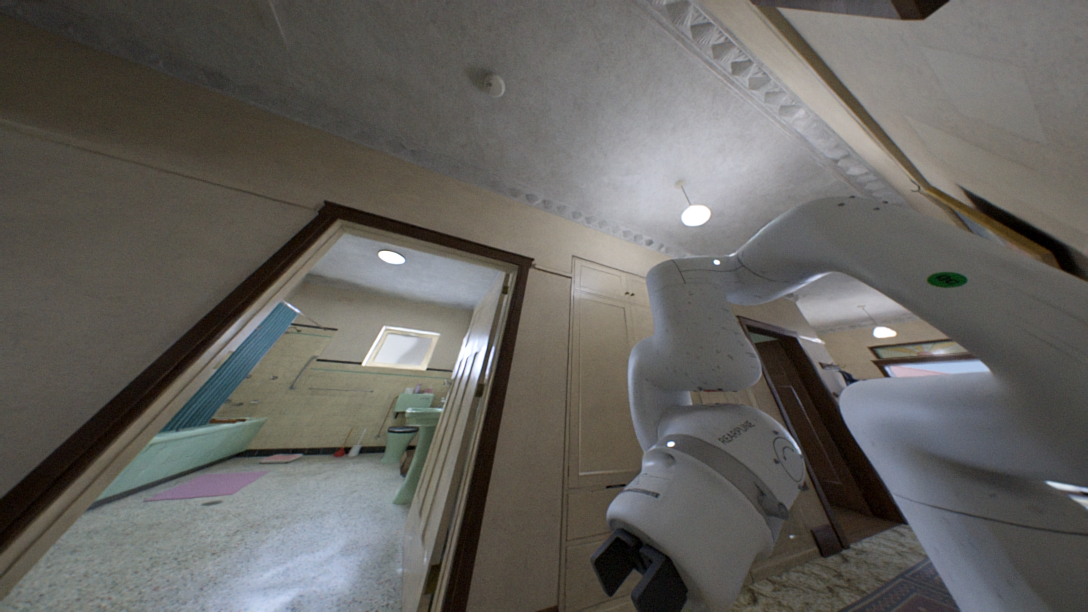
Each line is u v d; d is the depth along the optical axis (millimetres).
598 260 2074
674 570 115
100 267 828
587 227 2276
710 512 128
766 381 2182
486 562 848
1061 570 129
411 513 1478
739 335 219
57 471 604
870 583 1241
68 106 1033
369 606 964
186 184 1067
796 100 1277
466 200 1771
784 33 581
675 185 1905
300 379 3342
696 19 1042
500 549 880
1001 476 160
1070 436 118
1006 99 311
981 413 144
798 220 200
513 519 940
